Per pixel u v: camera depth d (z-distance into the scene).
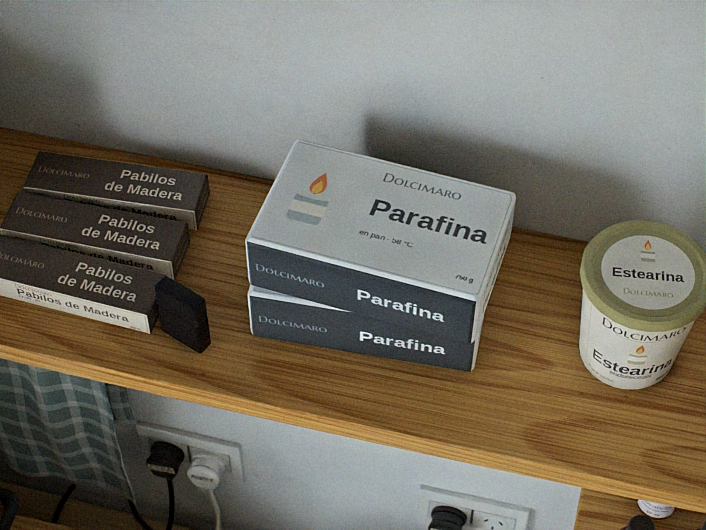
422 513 1.475
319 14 0.973
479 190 0.977
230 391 0.993
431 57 0.979
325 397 0.991
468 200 0.971
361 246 0.944
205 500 1.592
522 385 1.000
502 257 0.994
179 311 0.984
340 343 1.005
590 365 0.998
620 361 0.966
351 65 1.004
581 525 1.264
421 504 1.460
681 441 0.972
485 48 0.960
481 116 1.011
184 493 1.592
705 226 1.042
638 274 0.942
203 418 1.447
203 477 1.476
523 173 1.047
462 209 0.966
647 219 1.052
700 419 0.983
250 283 0.984
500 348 1.020
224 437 1.467
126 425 1.501
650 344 0.941
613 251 0.955
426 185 0.979
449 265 0.935
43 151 1.136
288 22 0.986
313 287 0.961
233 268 1.063
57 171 1.090
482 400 0.992
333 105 1.040
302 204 0.966
